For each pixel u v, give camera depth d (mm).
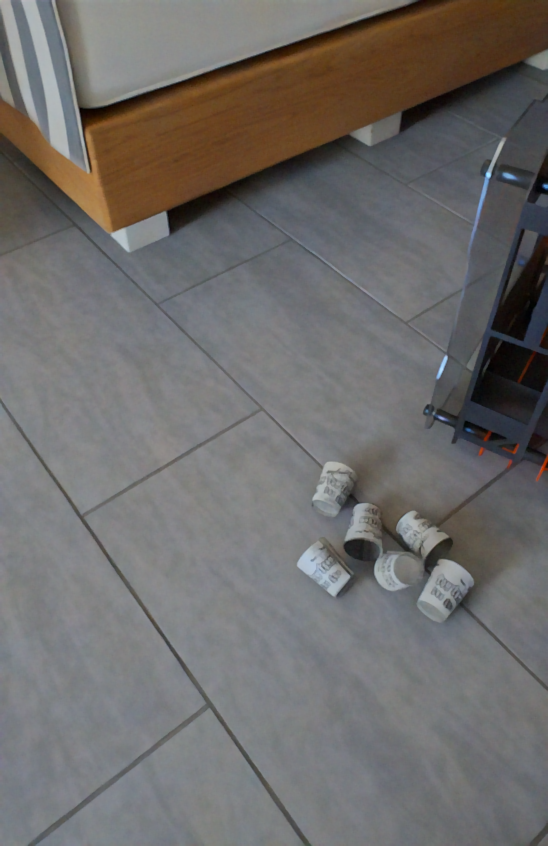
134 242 1261
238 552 864
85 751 714
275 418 1007
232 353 1096
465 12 1395
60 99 1038
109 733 725
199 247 1280
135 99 1093
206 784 693
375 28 1277
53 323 1145
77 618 809
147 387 1049
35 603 821
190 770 701
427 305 1168
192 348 1104
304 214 1347
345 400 1029
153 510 905
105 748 716
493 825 668
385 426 995
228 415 1011
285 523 891
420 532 833
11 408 1023
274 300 1180
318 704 743
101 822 672
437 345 1106
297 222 1330
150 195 1177
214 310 1164
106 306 1172
